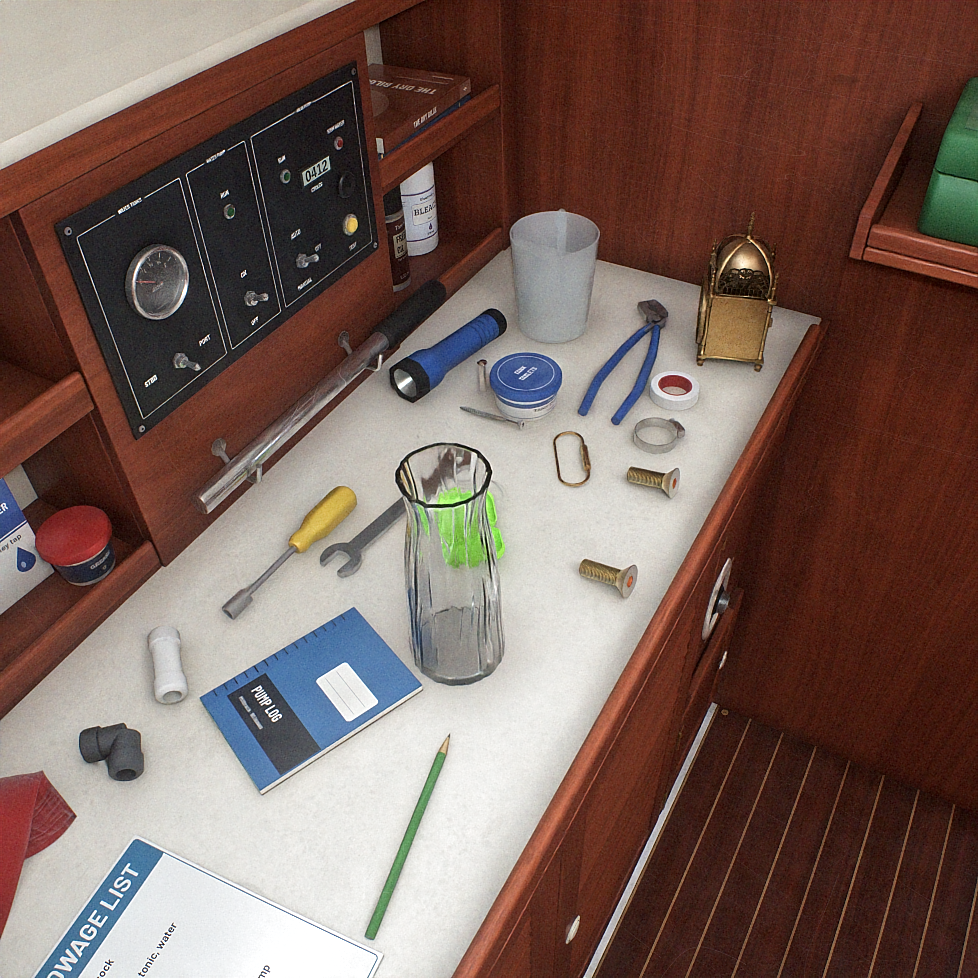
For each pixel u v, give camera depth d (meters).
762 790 1.595
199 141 0.707
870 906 1.439
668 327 1.106
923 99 0.901
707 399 1.003
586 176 1.157
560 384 0.969
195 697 0.739
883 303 1.061
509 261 1.229
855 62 0.912
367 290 0.986
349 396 1.023
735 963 1.385
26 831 0.640
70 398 0.681
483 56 1.077
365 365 0.962
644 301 1.131
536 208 1.227
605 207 1.172
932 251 0.778
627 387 1.022
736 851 1.516
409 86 1.063
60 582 0.817
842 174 0.991
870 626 1.398
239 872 0.632
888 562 1.301
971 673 1.352
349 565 0.831
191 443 0.818
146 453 0.771
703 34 0.971
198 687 0.746
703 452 0.940
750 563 1.445
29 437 0.659
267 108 0.756
